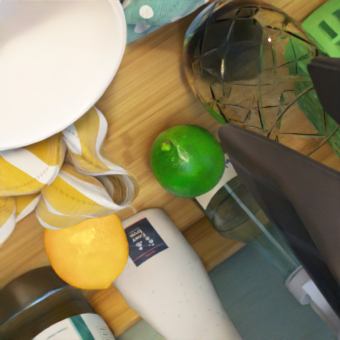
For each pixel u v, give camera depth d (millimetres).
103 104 494
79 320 555
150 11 375
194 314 563
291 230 133
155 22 384
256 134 132
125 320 655
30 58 367
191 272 583
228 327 561
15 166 419
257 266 673
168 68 507
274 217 137
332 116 150
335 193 107
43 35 368
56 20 363
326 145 701
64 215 474
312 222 105
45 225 481
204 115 573
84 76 349
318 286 134
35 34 370
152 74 501
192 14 481
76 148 411
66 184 440
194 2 376
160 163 528
